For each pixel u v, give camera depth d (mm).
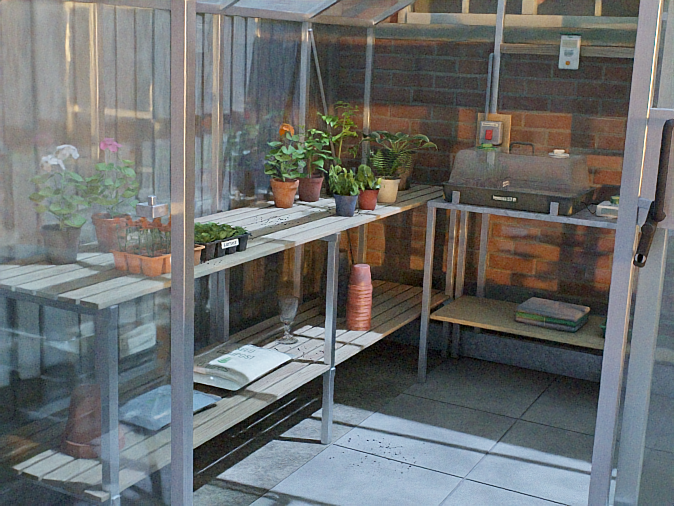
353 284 3565
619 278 1452
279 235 2945
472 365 4144
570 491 2976
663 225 1408
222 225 2725
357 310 3573
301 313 3820
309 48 3750
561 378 4023
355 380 3900
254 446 3218
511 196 3604
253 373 2964
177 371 1962
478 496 2918
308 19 3709
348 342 3460
